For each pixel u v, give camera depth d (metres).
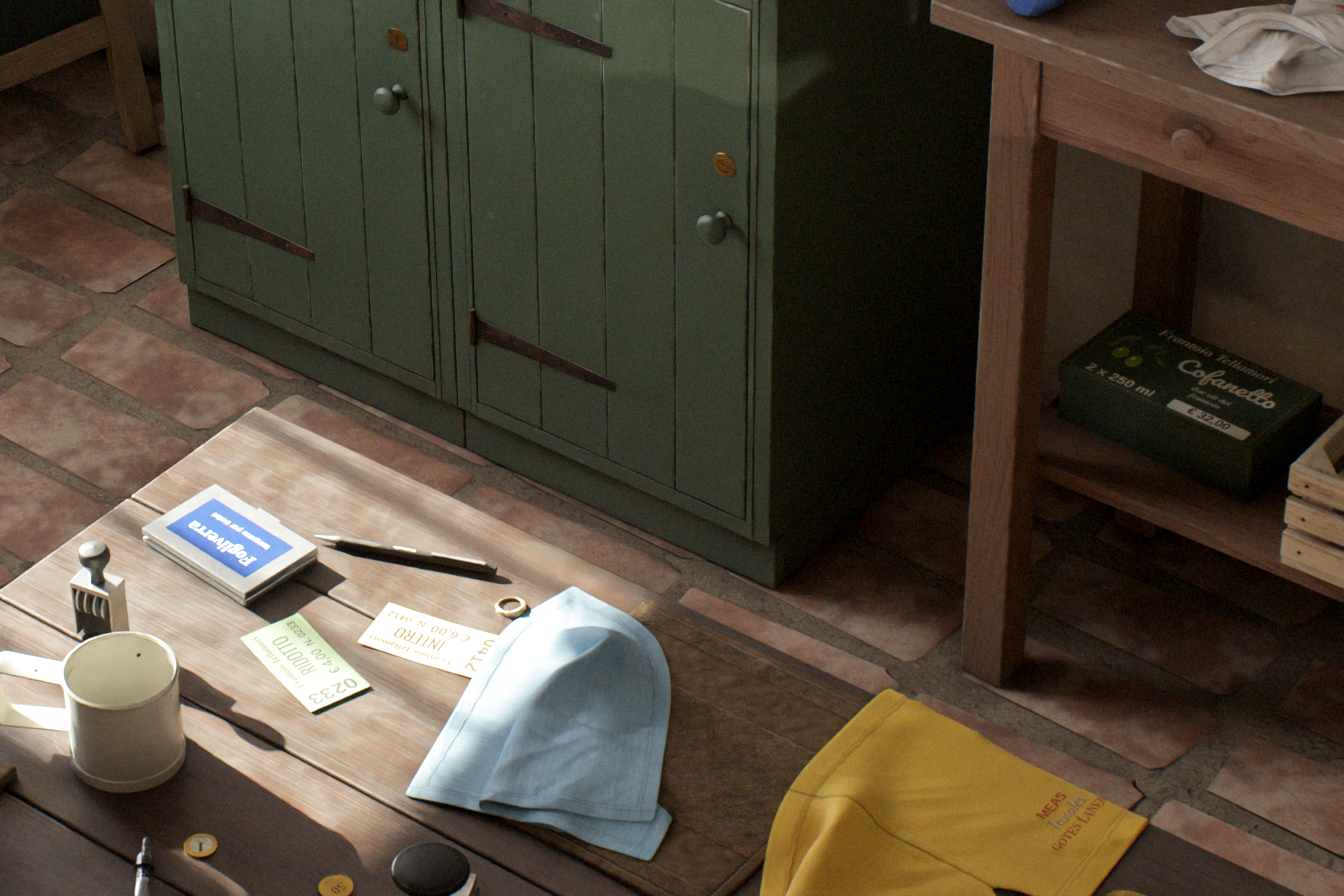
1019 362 3.797
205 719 2.678
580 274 4.143
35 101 5.167
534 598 2.774
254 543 2.822
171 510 2.862
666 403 4.147
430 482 4.393
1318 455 3.674
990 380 3.834
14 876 2.552
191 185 4.535
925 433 4.363
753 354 4.020
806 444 4.136
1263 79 3.419
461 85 4.130
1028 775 2.581
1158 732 3.966
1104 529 4.257
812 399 4.111
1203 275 4.141
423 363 4.398
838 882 2.497
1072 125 3.611
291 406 4.535
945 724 2.629
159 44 4.453
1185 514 3.828
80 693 2.649
